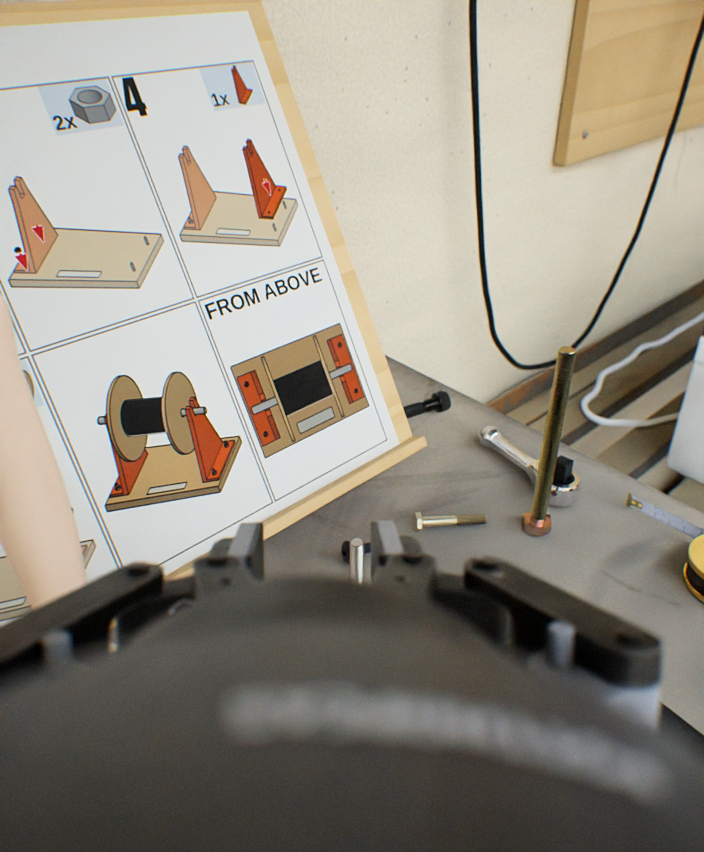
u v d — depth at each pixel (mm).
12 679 136
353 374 513
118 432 413
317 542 467
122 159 426
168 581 189
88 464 402
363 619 88
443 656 51
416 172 700
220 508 446
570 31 777
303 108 583
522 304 926
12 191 389
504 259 859
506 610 183
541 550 464
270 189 484
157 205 436
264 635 51
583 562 455
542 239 899
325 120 603
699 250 1251
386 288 736
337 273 512
